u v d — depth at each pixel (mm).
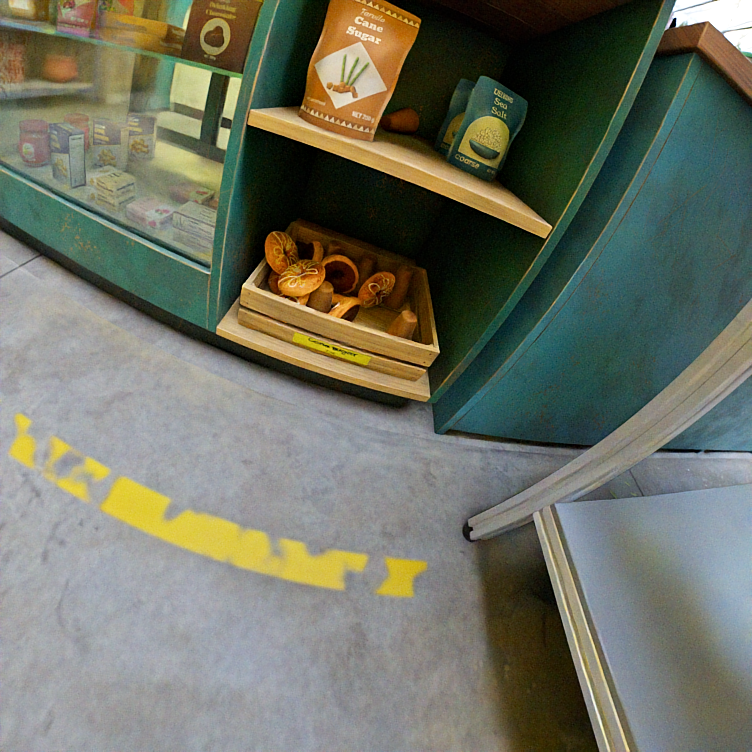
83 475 267
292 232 725
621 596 168
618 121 292
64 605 152
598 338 420
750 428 569
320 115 364
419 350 496
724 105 251
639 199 320
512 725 150
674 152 288
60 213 428
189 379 482
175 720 115
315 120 369
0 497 194
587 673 126
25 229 460
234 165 362
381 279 641
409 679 186
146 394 417
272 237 571
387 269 757
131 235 434
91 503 245
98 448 306
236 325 511
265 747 116
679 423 188
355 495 401
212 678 151
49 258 539
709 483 526
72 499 237
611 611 156
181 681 141
